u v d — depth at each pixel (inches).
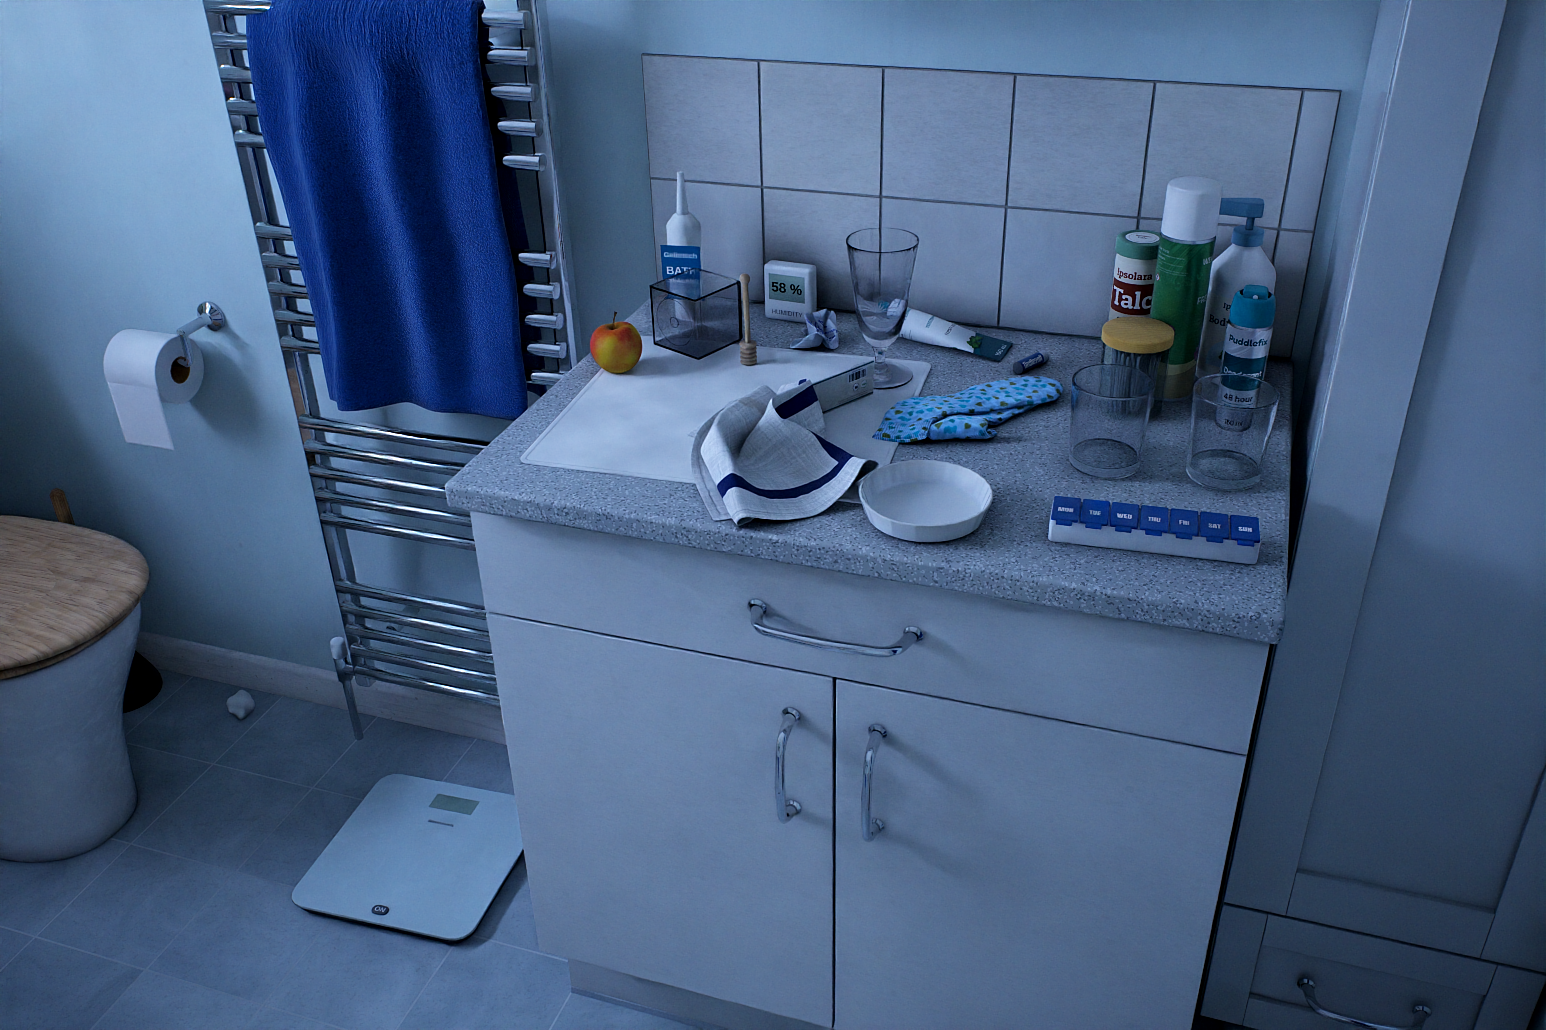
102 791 83.76
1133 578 47.19
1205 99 57.91
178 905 80.65
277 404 84.60
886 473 52.53
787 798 58.22
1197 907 53.80
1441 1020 63.03
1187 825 51.95
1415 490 50.97
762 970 64.41
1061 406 58.78
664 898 64.14
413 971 76.00
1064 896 55.82
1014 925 57.56
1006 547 49.10
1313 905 61.77
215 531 92.28
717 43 63.98
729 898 62.63
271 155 70.24
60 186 81.56
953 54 60.69
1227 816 51.13
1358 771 57.85
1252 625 45.44
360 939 78.08
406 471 83.86
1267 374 61.07
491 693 85.91
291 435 85.53
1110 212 61.59
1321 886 61.09
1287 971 64.59
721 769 58.65
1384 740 56.69
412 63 64.62
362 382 73.43
